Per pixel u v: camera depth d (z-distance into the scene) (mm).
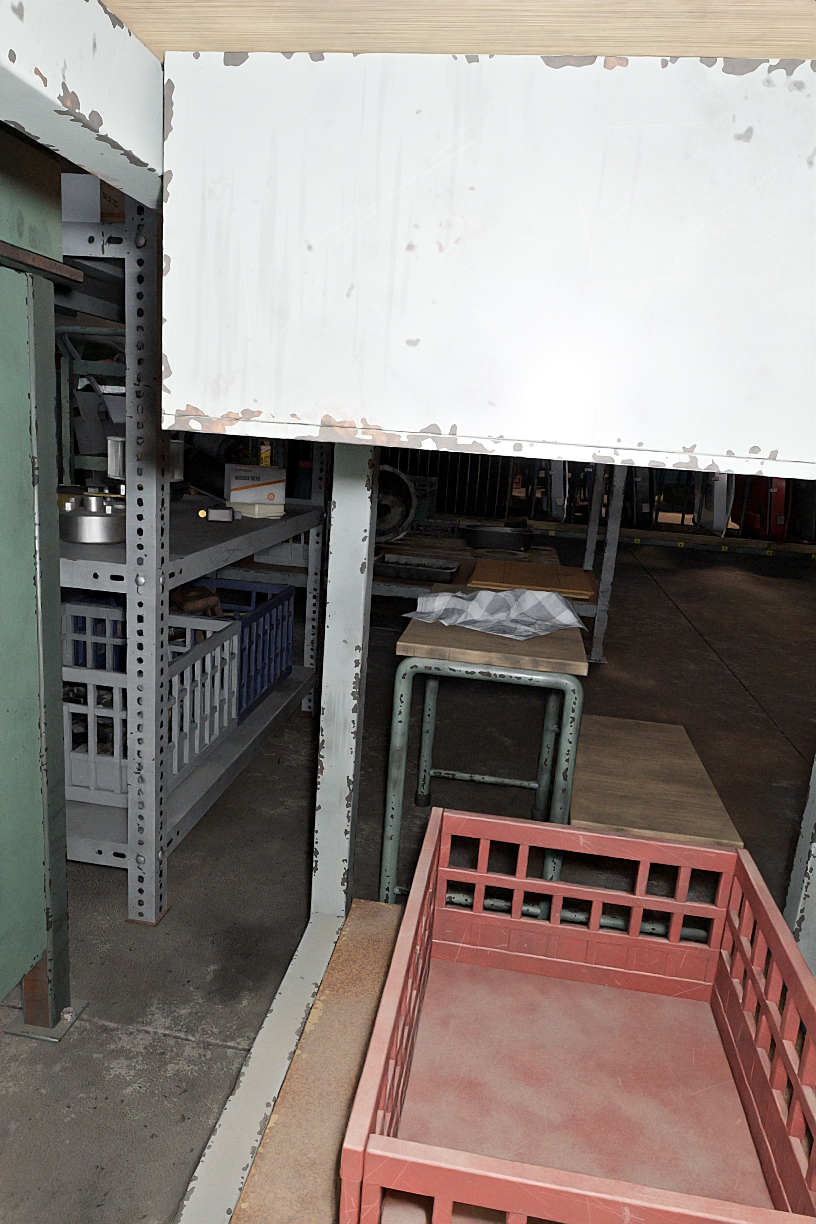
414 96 290
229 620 1538
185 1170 794
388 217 300
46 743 876
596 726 1465
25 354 774
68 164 5567
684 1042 735
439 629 1169
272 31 279
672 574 4662
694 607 3757
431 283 303
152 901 1160
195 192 309
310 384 318
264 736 1626
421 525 4720
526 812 1602
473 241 298
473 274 300
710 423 298
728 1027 731
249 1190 576
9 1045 932
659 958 793
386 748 1867
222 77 299
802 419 293
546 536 5981
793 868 850
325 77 293
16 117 264
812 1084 561
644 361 297
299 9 263
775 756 1992
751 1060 665
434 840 740
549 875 1124
